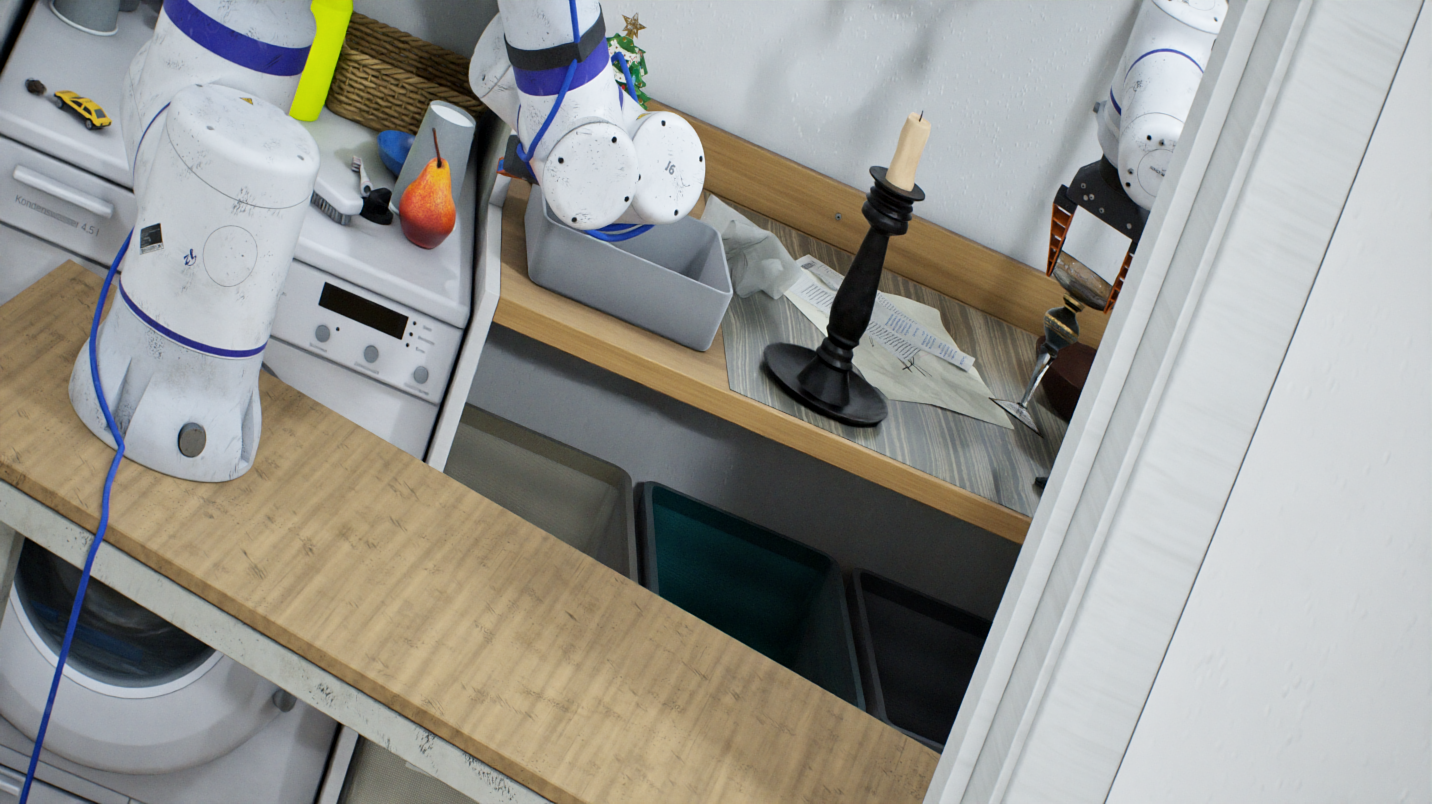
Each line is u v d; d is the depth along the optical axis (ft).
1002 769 5.551
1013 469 12.390
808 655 13.708
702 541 13.746
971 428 12.574
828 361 12.096
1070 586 5.467
